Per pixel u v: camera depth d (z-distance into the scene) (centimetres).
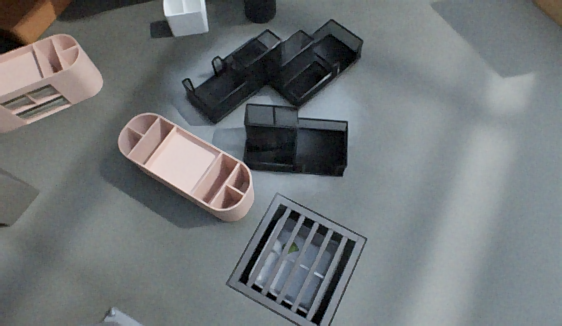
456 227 68.3
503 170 72.9
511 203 70.3
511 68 82.5
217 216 66.2
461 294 63.7
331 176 71.8
